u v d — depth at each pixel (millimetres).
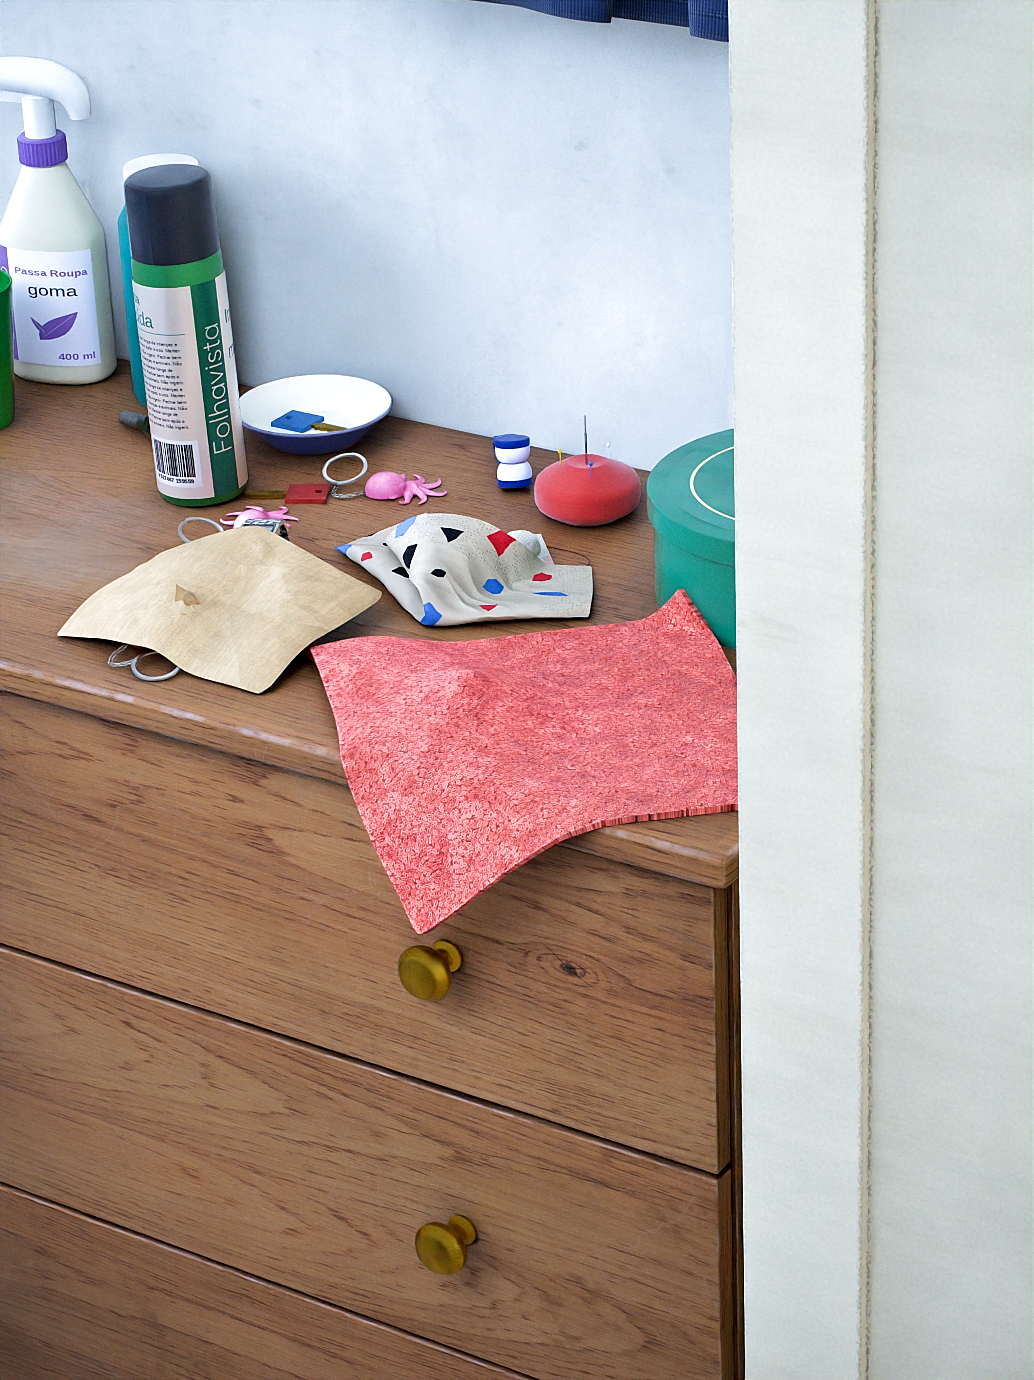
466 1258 2096
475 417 2419
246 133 2429
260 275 2473
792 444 1665
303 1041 2139
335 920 2074
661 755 1978
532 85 2284
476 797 1951
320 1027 2117
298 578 2143
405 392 2444
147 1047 2210
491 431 2416
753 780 1758
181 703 2068
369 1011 2089
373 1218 2159
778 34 1581
